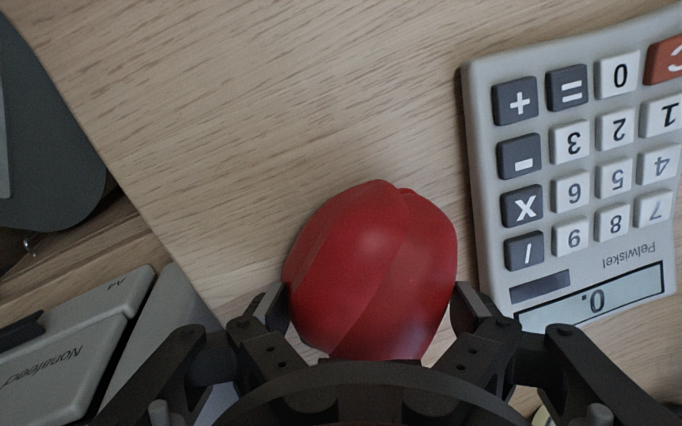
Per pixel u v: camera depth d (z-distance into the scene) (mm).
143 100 167
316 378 63
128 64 160
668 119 182
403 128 188
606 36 167
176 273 335
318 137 184
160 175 181
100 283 375
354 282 144
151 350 244
